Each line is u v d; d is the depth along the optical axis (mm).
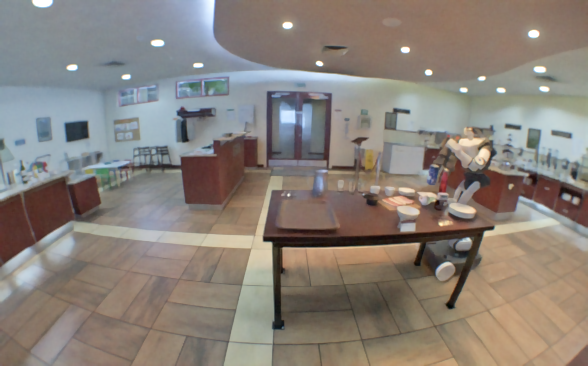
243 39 2759
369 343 1267
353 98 6029
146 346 1103
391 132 6330
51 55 1941
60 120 3960
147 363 983
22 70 1890
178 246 2371
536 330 960
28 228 1534
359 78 5855
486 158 1386
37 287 1220
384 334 1327
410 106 6099
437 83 5280
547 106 3128
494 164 3317
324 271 2079
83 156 4753
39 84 2922
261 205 3697
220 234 2713
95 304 1315
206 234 2690
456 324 1290
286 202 1606
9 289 1016
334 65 4230
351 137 6368
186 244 2428
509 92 4076
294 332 1388
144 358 1011
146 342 1134
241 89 5881
